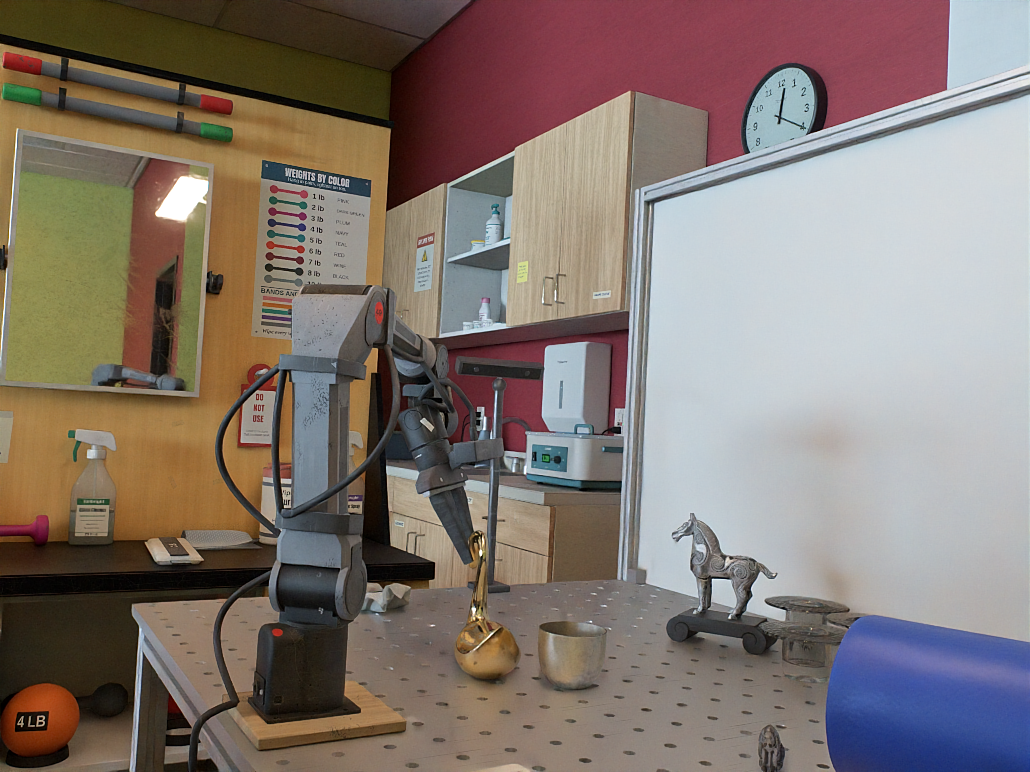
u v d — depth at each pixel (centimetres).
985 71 180.2
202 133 209.4
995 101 126.8
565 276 313.7
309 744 85.4
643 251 190.8
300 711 89.7
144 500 206.9
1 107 193.7
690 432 178.2
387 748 86.5
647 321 191.3
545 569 271.4
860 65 249.0
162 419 209.0
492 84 445.8
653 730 94.5
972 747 70.0
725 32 298.3
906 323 137.9
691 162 298.8
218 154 215.6
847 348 147.0
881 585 138.7
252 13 495.5
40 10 475.3
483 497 309.0
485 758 84.2
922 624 80.4
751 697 108.5
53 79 198.6
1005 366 124.1
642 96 289.1
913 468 135.3
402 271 446.1
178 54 508.8
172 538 196.0
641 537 189.1
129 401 205.6
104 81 199.1
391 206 556.4
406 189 536.5
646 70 335.2
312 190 226.6
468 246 413.6
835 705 77.3
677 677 115.7
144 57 500.0
